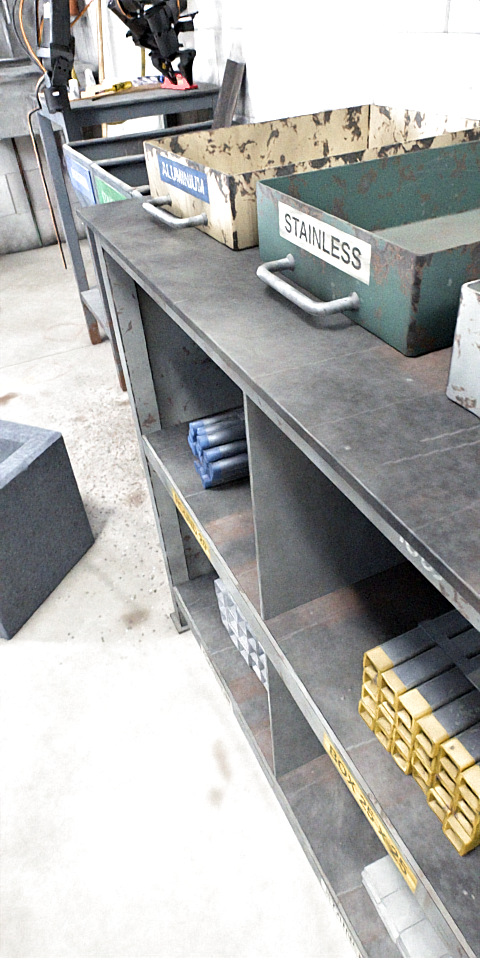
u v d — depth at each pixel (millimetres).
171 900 969
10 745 1193
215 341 500
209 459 883
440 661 553
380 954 782
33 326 2761
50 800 1104
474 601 282
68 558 1530
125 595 1474
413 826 542
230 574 792
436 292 430
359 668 670
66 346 2575
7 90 2828
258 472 596
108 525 1675
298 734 918
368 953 784
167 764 1141
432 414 396
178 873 998
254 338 500
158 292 604
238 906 956
